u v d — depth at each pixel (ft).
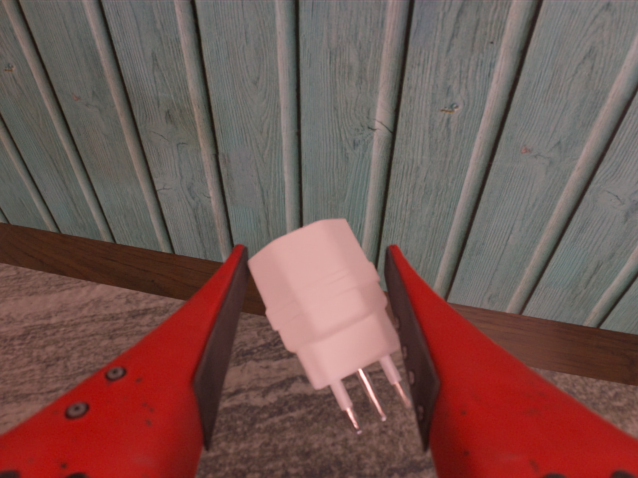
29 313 1.602
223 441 1.270
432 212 1.404
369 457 1.240
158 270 1.777
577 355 1.495
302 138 1.329
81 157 1.593
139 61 1.275
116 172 1.604
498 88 1.098
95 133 1.500
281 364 1.461
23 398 1.355
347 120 1.255
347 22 1.075
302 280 0.477
